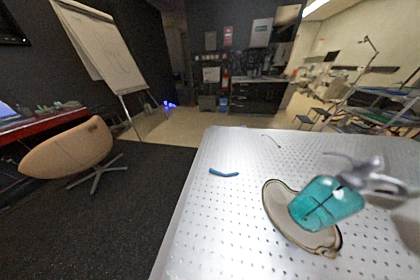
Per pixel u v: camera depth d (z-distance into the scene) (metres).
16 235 0.775
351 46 2.949
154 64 2.883
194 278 0.213
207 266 0.226
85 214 0.909
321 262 0.222
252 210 0.316
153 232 0.800
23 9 1.061
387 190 0.140
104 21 1.385
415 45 1.844
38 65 1.205
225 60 2.345
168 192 1.066
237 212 0.313
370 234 0.254
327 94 3.173
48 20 1.237
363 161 0.141
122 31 2.044
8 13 0.941
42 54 1.225
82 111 1.379
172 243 0.260
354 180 0.150
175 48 4.501
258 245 0.252
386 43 2.237
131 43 2.154
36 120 1.022
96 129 0.954
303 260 0.227
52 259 0.673
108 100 2.024
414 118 0.933
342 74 2.930
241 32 2.019
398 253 0.224
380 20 2.348
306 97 3.879
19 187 1.129
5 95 1.018
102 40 1.349
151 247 0.729
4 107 0.991
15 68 1.059
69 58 1.457
